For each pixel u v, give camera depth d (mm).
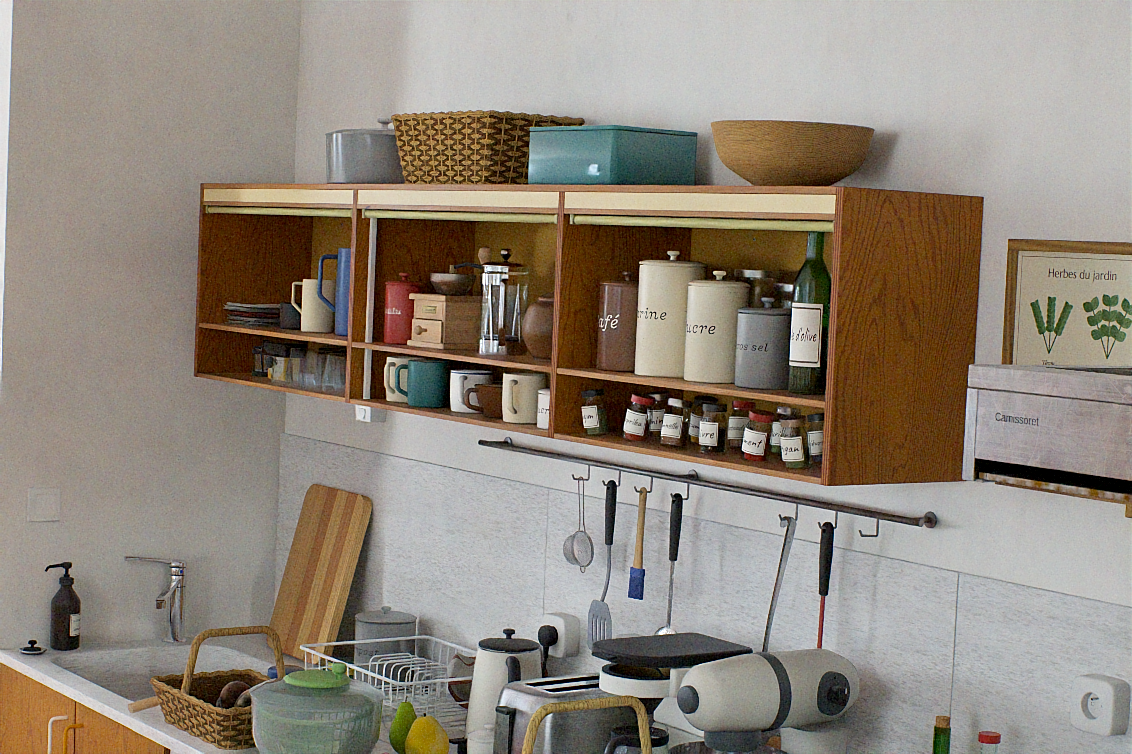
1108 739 3193
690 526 4005
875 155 3620
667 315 3693
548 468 4405
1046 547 3310
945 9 3487
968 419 2785
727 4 3938
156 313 5116
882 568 3587
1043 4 3315
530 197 3927
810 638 3733
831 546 3605
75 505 5036
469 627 4623
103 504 5076
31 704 4797
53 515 4997
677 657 3627
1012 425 2722
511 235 4500
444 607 4706
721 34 3952
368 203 4406
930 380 3378
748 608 3869
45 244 4944
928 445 3387
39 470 4978
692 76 4022
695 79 4014
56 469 5002
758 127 3452
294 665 4479
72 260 4985
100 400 5051
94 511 5064
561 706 3266
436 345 4331
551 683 3945
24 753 4832
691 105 4024
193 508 5211
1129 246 3151
